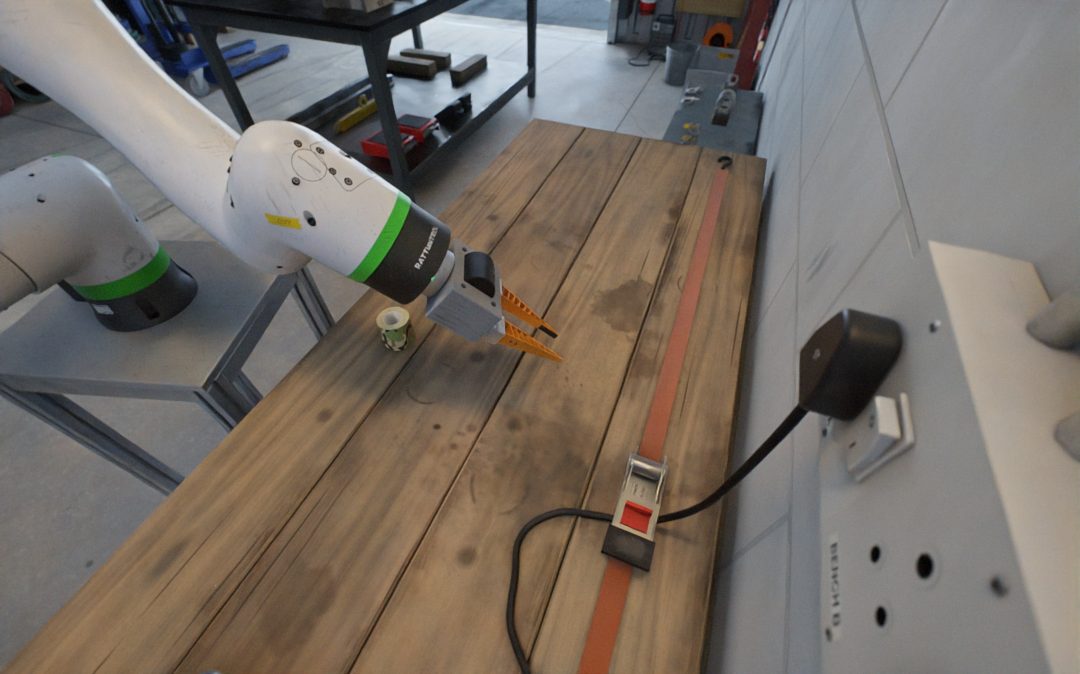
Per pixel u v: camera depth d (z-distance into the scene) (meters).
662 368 0.674
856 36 0.701
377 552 0.508
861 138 0.524
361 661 0.441
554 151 1.145
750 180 1.049
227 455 0.587
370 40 1.833
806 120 0.889
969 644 0.135
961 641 0.138
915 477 0.182
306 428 0.614
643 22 4.299
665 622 0.462
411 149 2.511
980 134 0.292
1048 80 0.245
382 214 0.406
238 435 0.607
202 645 0.450
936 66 0.388
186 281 0.789
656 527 0.526
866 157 0.488
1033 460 0.148
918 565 0.166
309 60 4.146
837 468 0.247
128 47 0.415
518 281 0.814
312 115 2.771
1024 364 0.175
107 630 0.459
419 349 0.707
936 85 0.376
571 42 4.489
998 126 0.276
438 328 0.737
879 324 0.226
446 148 2.596
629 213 0.959
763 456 0.333
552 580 0.489
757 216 0.950
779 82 1.607
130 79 0.409
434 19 5.045
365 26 1.755
